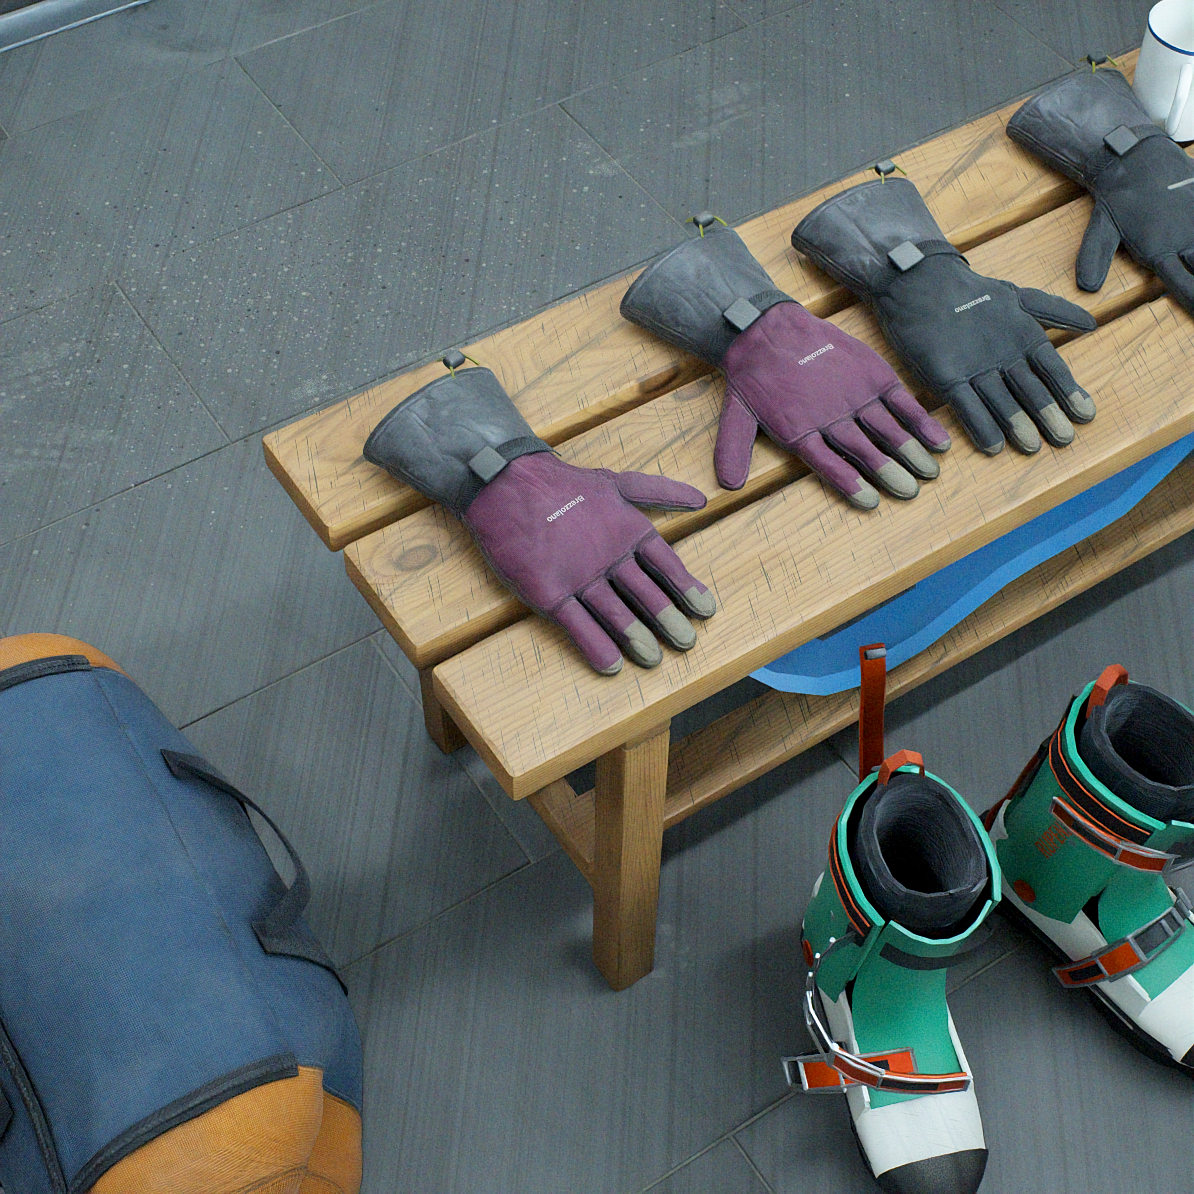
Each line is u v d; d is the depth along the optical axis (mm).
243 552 1907
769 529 1346
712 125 2336
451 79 2387
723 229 1471
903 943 1342
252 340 2094
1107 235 1507
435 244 2195
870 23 2469
